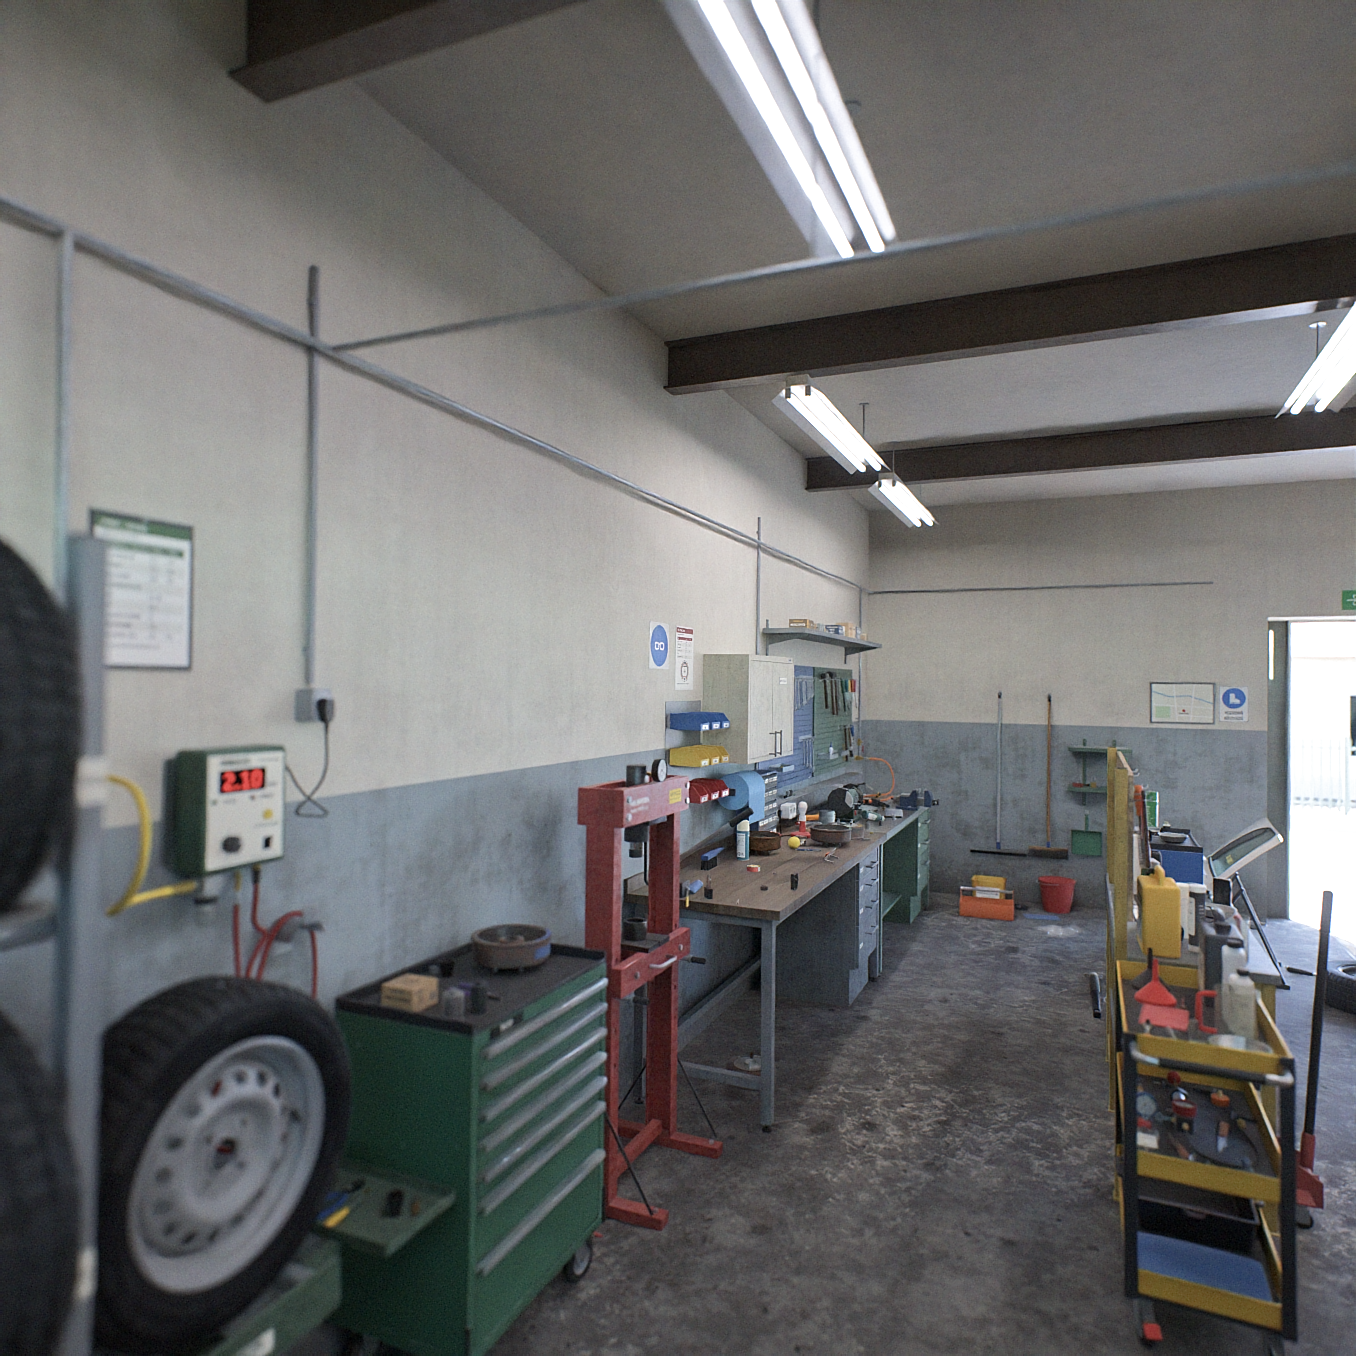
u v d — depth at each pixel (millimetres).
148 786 1971
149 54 1970
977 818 8034
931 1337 2603
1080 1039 4806
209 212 2101
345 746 2490
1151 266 3520
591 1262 2910
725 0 1788
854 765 8001
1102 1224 3163
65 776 1200
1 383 1705
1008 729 7942
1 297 1705
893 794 8328
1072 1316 2702
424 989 2430
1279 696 7496
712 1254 2958
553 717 3461
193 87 2065
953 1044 4709
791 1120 3867
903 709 8302
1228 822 7280
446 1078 2273
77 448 1830
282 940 2228
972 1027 4946
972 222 3204
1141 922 3349
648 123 2660
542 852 3398
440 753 2856
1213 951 2982
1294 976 5936
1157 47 2336
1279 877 7480
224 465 2138
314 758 2391
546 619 3411
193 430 2064
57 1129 1203
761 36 1884
